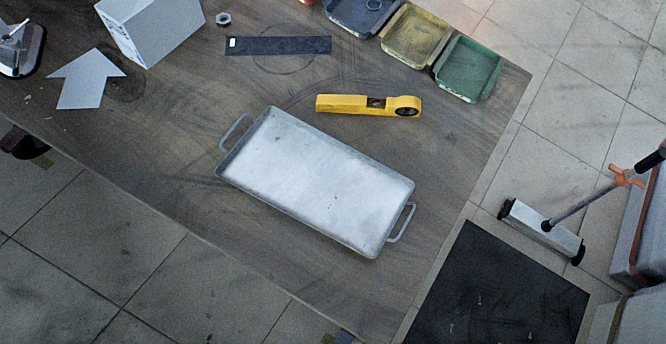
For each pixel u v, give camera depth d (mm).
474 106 1278
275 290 1661
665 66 2683
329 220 1040
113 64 1080
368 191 1092
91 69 1062
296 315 1642
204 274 1629
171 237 1656
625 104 2474
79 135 994
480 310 1802
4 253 1516
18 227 1557
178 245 1650
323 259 1002
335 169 1097
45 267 1526
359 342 1652
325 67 1218
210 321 1571
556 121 2310
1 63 1006
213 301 1599
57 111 1005
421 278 1035
